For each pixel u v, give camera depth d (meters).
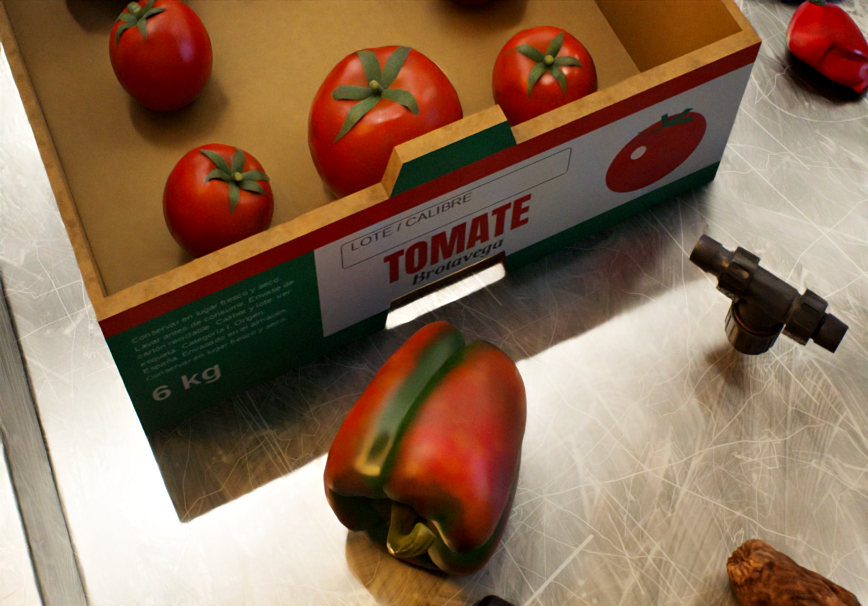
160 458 0.528
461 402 0.465
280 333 0.519
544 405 0.544
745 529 0.520
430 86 0.543
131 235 0.574
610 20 0.638
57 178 0.479
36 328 0.556
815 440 0.539
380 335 0.558
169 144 0.599
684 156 0.569
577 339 0.560
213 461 0.528
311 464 0.529
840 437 0.540
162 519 0.516
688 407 0.545
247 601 0.500
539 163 0.512
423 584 0.505
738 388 0.550
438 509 0.450
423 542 0.433
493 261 0.578
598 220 0.578
